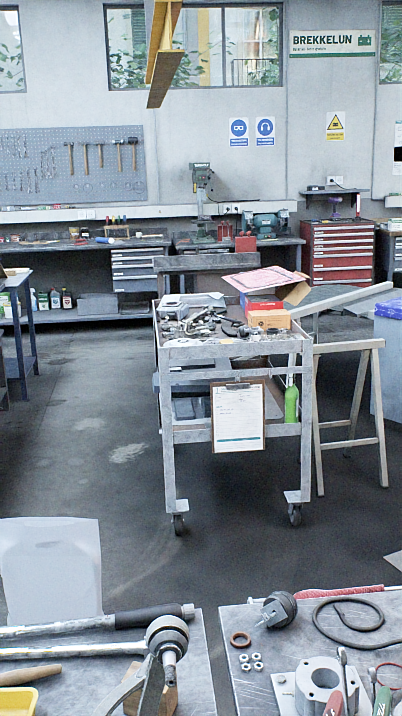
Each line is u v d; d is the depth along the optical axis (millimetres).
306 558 2765
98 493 3370
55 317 6539
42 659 1048
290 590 2564
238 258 4825
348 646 1051
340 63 6635
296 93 6675
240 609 1149
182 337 2907
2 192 6649
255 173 6860
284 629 1097
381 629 1089
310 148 6843
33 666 1034
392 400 3983
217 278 4940
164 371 2670
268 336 2840
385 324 3905
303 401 2768
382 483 3315
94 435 4092
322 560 2748
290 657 1035
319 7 6468
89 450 3880
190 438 2770
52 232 6815
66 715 940
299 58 6583
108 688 986
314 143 6833
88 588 2318
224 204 6743
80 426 4240
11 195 6666
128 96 6528
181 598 2538
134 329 6667
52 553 2282
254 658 1026
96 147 6615
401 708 928
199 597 2541
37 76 6396
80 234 6849
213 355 2675
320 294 4849
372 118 6818
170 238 6965
